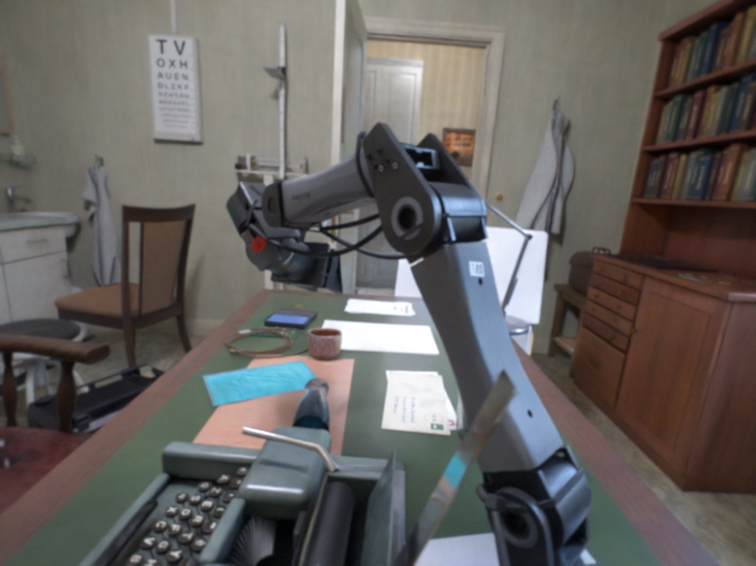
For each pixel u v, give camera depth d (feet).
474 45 8.951
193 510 1.497
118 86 8.868
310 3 8.536
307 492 1.290
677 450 5.685
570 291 9.182
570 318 10.329
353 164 1.376
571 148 9.322
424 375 2.868
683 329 5.686
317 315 4.061
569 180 9.318
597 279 7.955
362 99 8.720
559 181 9.136
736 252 6.476
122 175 9.322
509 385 0.678
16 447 3.151
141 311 7.318
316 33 8.674
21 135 8.971
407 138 14.869
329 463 1.318
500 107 9.086
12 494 2.728
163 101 8.743
